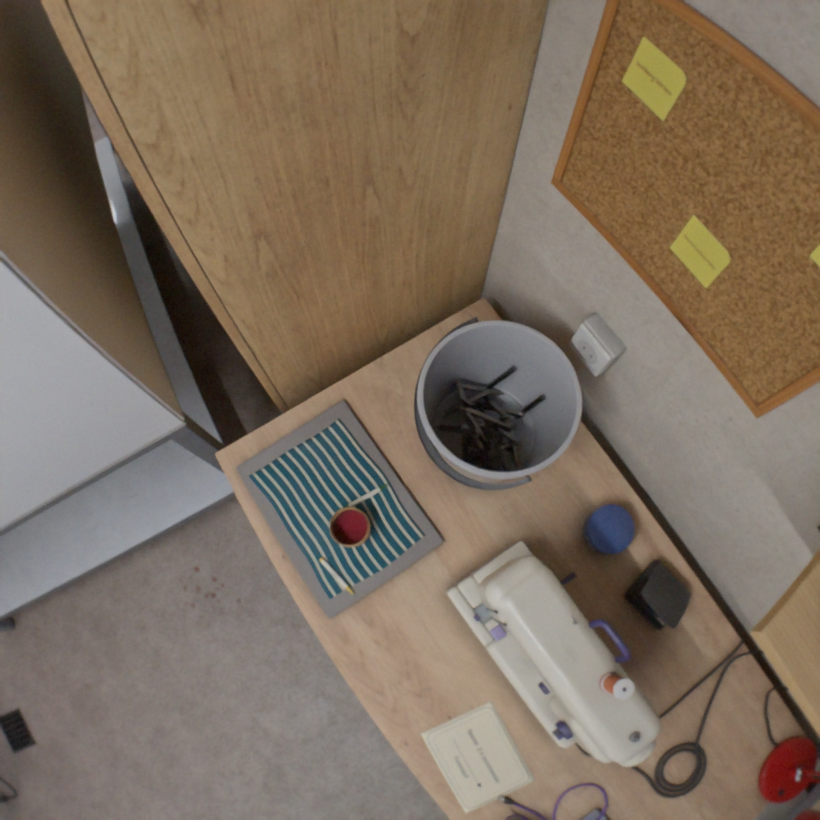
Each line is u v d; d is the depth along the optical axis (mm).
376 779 1323
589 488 1041
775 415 650
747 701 825
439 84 659
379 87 606
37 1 1089
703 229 612
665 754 781
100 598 1526
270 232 707
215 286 725
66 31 330
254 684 1448
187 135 500
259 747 1349
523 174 924
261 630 1533
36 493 840
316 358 1099
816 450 599
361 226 823
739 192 533
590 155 731
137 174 499
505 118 804
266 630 1534
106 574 1567
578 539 994
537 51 712
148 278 1834
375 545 968
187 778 1267
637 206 702
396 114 663
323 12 473
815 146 415
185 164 528
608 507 977
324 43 507
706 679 855
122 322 860
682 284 698
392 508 1001
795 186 461
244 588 1592
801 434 616
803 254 492
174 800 1219
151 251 2170
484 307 1220
